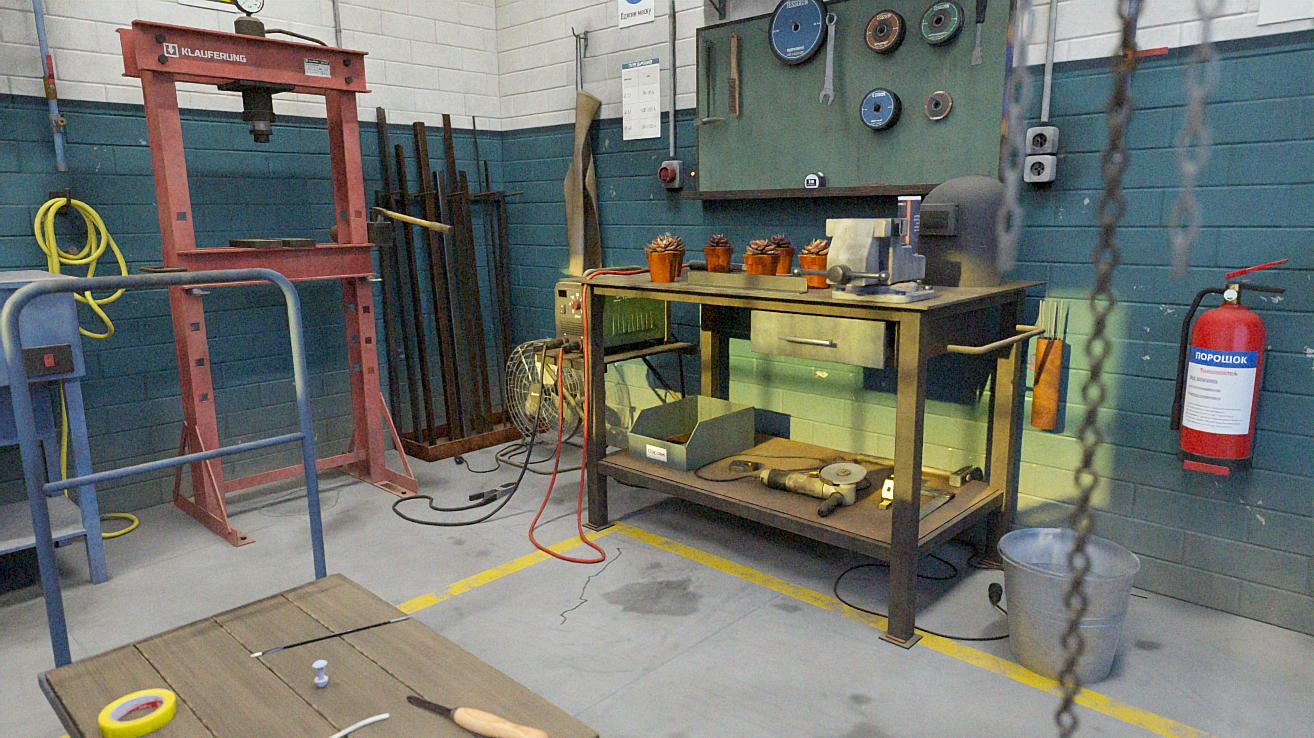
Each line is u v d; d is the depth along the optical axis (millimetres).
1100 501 2372
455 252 3902
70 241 2820
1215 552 2197
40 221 2660
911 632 2067
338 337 3536
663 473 2619
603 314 2903
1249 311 1986
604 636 2109
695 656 2010
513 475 3393
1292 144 1968
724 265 2756
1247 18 1991
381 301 3660
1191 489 2212
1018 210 638
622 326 2978
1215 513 2183
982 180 2201
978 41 2352
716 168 3104
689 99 3183
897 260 1916
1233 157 2047
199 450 2839
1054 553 2068
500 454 3638
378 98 3541
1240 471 2132
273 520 2939
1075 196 2300
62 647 1655
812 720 1757
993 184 2192
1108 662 1888
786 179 2900
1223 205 2074
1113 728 1725
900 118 2582
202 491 2881
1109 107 624
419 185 3731
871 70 2625
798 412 3045
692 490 2480
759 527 2810
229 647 1702
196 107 3045
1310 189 1957
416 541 2732
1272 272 2027
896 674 1925
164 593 2392
